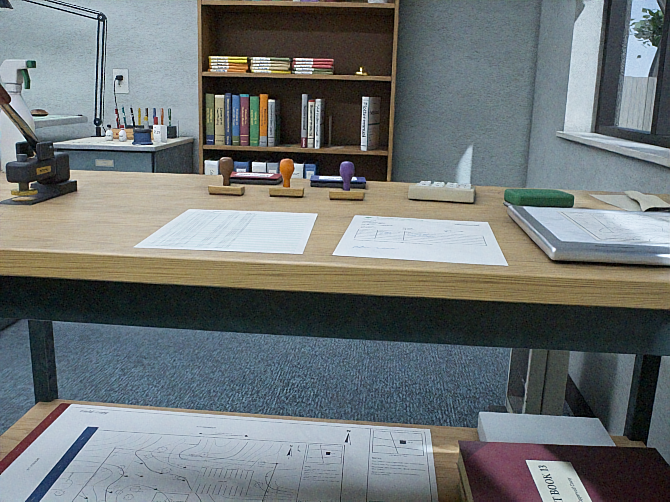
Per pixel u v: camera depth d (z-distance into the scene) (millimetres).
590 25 2579
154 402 2354
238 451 1447
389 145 3080
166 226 964
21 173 1105
